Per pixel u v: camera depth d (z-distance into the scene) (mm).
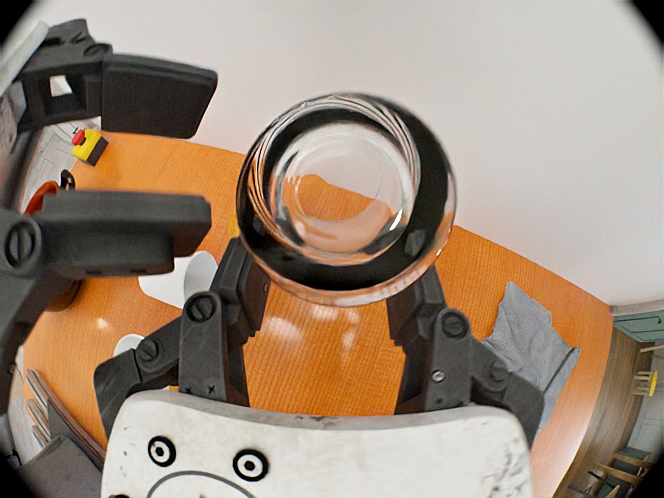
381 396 276
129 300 290
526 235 274
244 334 72
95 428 217
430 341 61
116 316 281
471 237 334
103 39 123
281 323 296
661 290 144
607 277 237
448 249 328
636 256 153
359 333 297
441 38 107
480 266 324
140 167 347
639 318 582
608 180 118
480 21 82
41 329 249
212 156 353
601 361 279
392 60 140
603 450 646
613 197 126
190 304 60
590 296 317
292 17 122
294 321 298
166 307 292
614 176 109
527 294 315
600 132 91
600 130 90
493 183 219
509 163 183
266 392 273
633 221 123
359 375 283
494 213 267
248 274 68
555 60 74
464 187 249
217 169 347
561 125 114
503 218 267
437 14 91
